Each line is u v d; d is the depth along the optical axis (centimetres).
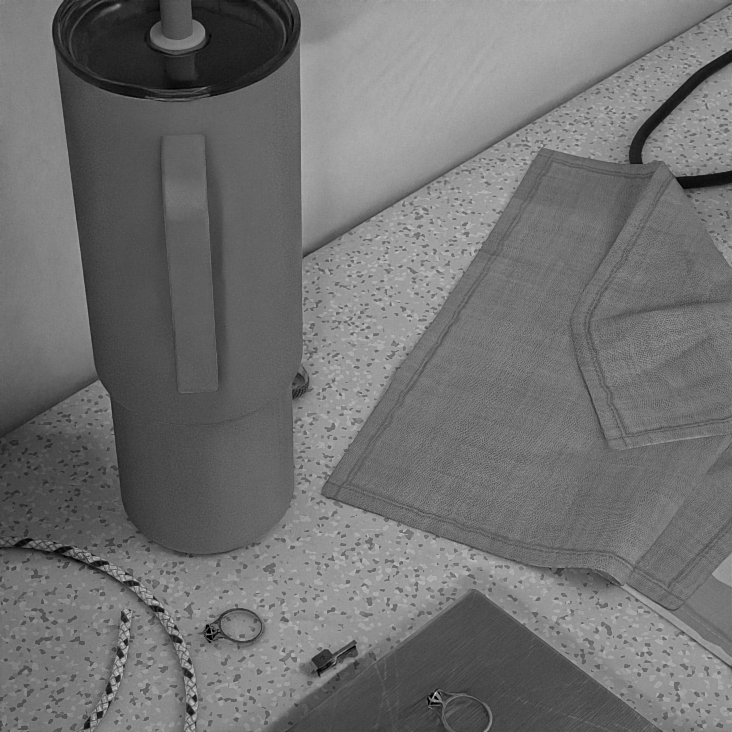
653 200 99.5
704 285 95.2
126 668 78.1
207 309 67.8
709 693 77.5
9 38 76.7
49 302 86.7
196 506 80.2
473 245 99.2
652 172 102.3
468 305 95.3
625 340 92.0
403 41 96.1
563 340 93.4
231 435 77.7
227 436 77.6
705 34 114.6
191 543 81.9
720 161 105.0
